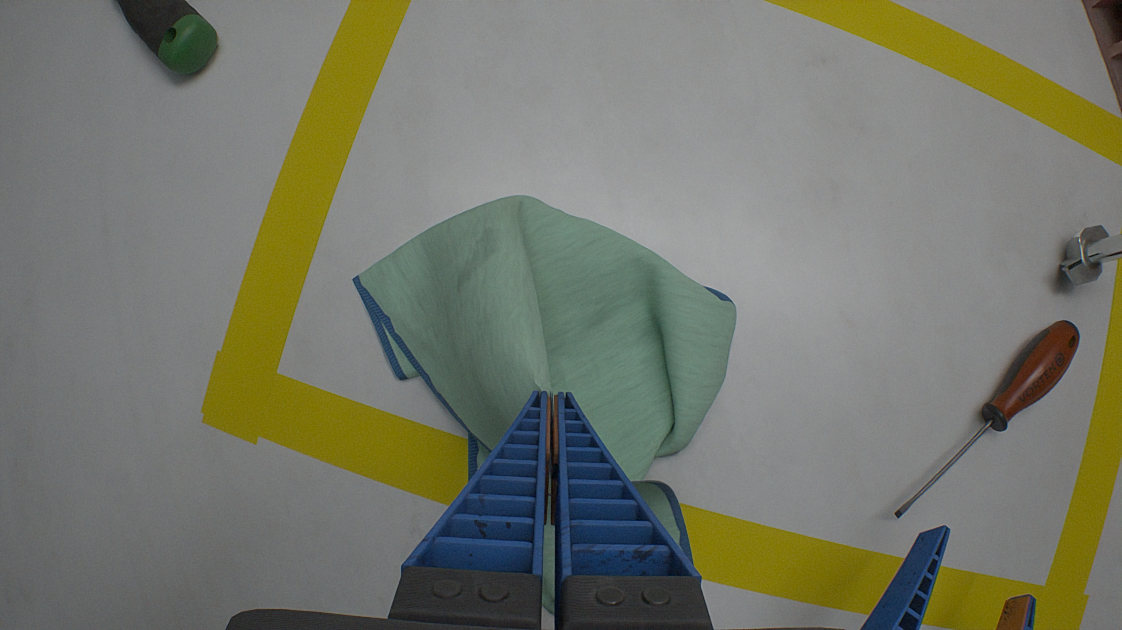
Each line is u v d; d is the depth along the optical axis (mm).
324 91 344
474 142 340
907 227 336
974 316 331
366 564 321
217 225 337
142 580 319
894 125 341
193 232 337
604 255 319
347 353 331
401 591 101
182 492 324
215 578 320
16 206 340
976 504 321
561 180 338
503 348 230
